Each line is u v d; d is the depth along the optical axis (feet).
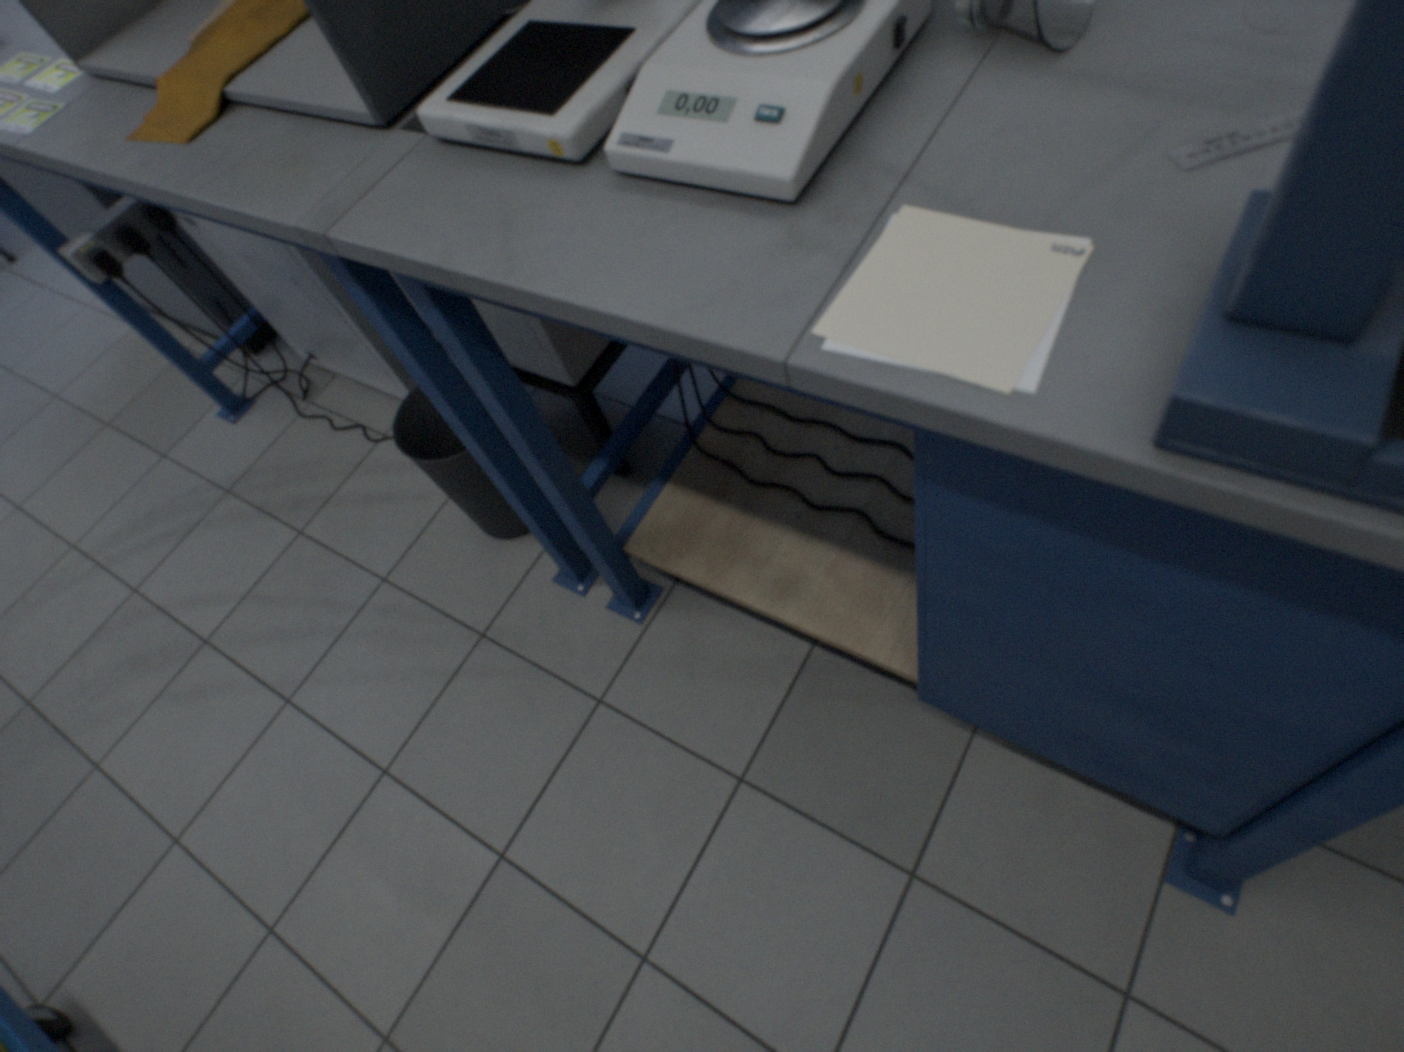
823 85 2.139
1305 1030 3.249
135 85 3.768
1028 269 1.873
